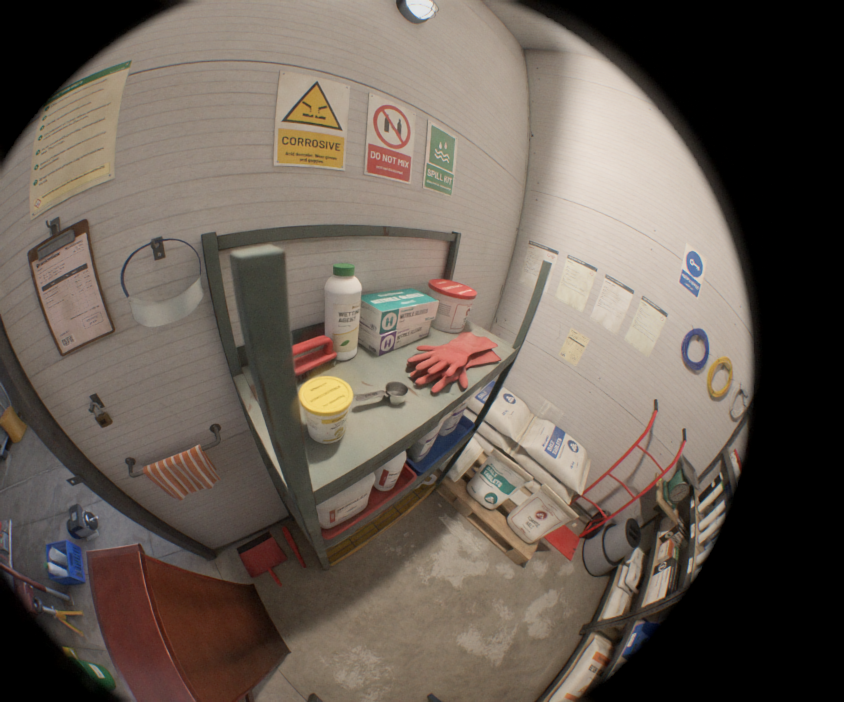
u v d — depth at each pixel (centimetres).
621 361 80.0
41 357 21.5
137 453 48.8
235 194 36.0
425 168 55.5
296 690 37.6
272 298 13.6
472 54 25.9
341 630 72.5
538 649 36.7
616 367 83.7
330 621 76.7
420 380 54.2
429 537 118.1
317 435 40.1
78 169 11.5
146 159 20.8
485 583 88.1
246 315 13.3
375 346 64.4
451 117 46.7
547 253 102.9
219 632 32.5
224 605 47.4
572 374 112.3
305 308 61.7
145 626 14.8
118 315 33.0
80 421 33.5
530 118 60.8
